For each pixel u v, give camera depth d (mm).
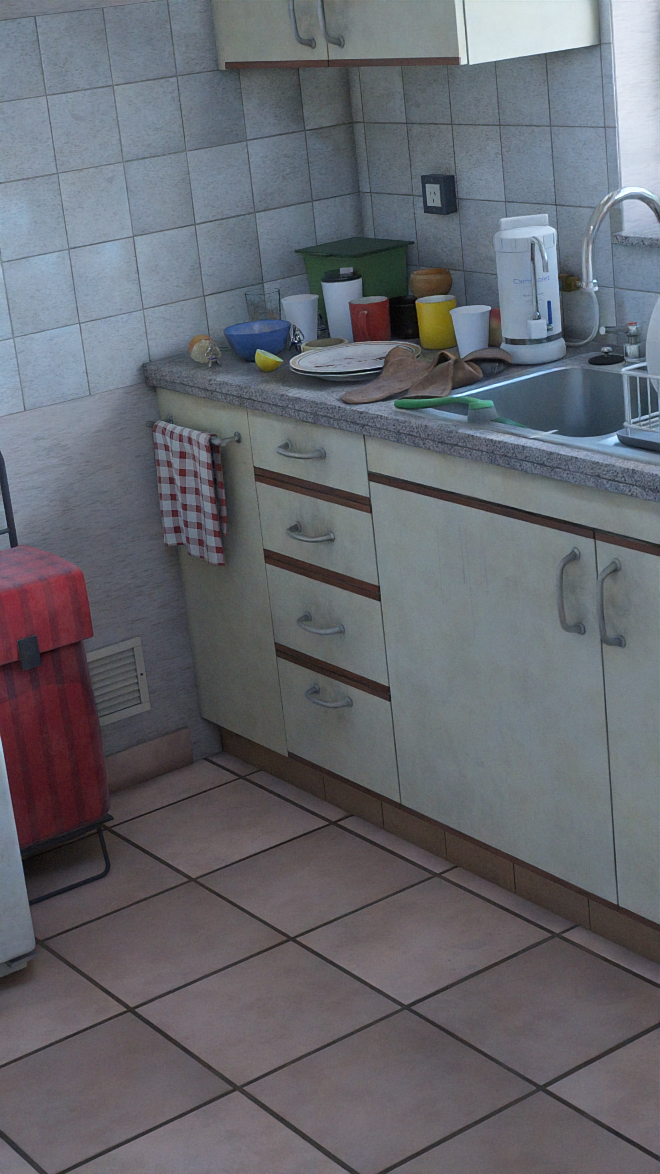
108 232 3961
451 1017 3226
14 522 3857
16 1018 3368
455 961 3398
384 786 3784
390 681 3667
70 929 3661
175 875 3826
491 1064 3081
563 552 3152
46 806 3743
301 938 3533
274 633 3968
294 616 3886
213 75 4030
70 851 3978
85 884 3829
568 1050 3097
